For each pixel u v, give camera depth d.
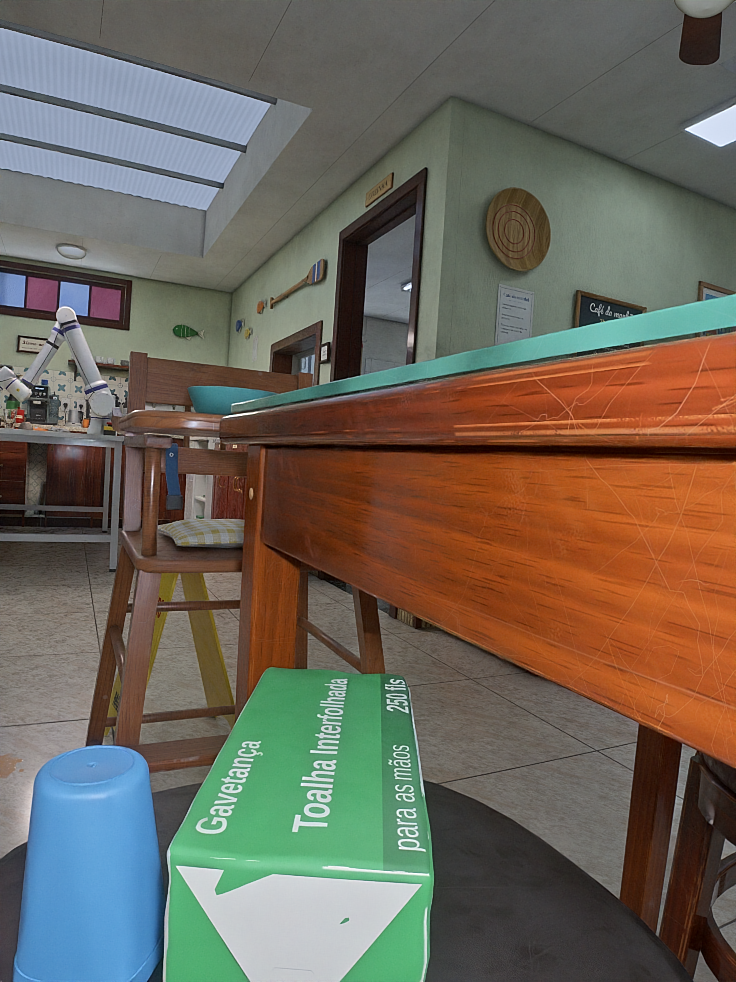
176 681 2.005
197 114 3.780
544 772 1.545
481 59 2.484
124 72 3.363
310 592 3.517
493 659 2.474
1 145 4.296
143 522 0.885
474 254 2.868
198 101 3.649
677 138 2.946
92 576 3.529
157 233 5.188
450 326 2.839
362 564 0.376
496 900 0.353
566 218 3.092
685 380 0.153
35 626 2.482
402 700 0.378
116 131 4.038
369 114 2.959
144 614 0.856
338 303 3.824
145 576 0.862
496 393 0.221
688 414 0.152
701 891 0.638
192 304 6.315
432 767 1.540
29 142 4.134
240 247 5.032
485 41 2.371
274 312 5.085
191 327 6.328
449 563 0.293
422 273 2.944
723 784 0.603
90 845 0.262
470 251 2.858
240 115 3.780
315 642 2.553
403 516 0.334
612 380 0.174
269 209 4.212
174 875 0.219
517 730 1.795
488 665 2.393
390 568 0.345
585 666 0.216
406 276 5.543
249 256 5.251
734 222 3.665
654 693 0.190
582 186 3.124
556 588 0.230
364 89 2.754
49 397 5.427
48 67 3.338
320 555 0.436
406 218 3.398
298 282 4.448
